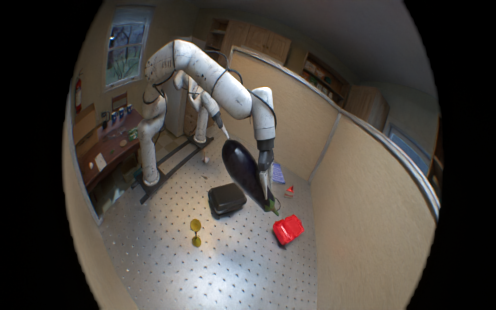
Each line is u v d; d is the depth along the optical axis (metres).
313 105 1.131
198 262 0.474
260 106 0.385
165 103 0.513
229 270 0.509
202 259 0.493
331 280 0.461
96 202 0.574
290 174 1.368
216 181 0.892
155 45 1.496
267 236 0.732
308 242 0.789
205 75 0.339
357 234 0.437
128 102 1.400
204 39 2.281
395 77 0.567
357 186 0.572
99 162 0.448
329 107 1.082
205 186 0.818
